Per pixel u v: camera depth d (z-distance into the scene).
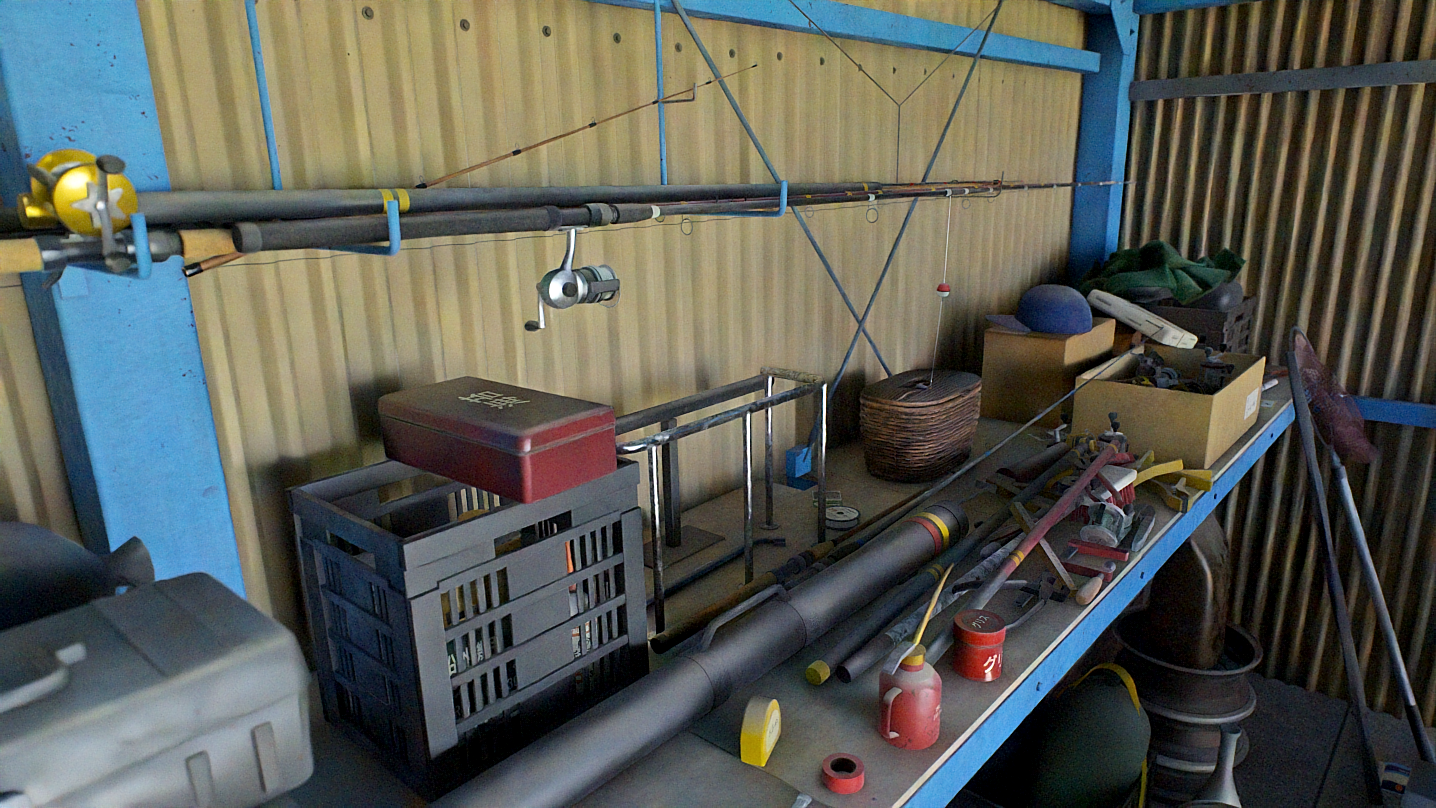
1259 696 3.093
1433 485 2.763
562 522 1.266
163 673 0.556
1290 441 2.994
